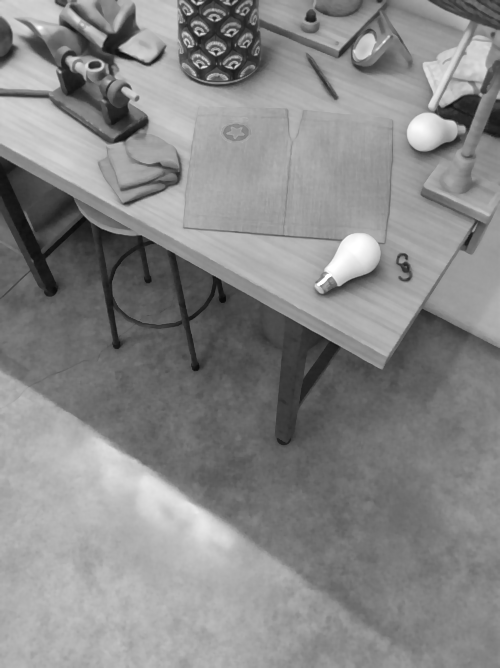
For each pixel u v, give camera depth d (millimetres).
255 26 1063
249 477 1624
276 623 1445
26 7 1239
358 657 1408
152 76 1128
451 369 1784
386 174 996
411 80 1119
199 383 1765
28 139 1045
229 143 1033
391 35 1066
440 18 1203
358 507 1582
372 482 1615
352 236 863
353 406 1726
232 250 921
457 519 1566
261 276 897
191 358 1737
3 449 1666
